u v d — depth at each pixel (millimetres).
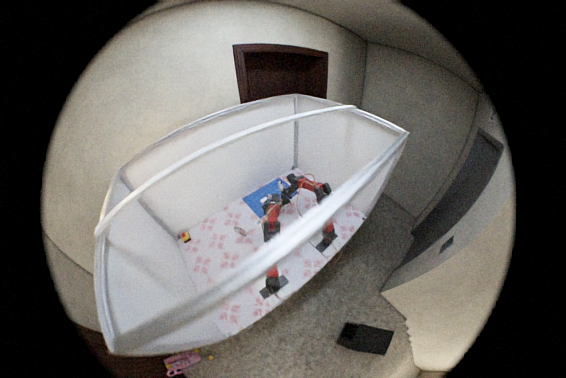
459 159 900
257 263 221
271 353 1112
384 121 652
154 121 620
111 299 176
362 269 1673
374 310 1301
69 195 268
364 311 1322
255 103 907
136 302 282
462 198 718
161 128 683
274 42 683
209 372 865
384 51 916
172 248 953
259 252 225
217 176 1122
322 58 998
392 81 1200
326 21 619
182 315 156
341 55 1045
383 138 745
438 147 1176
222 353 1079
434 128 1091
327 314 1376
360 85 1582
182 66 500
